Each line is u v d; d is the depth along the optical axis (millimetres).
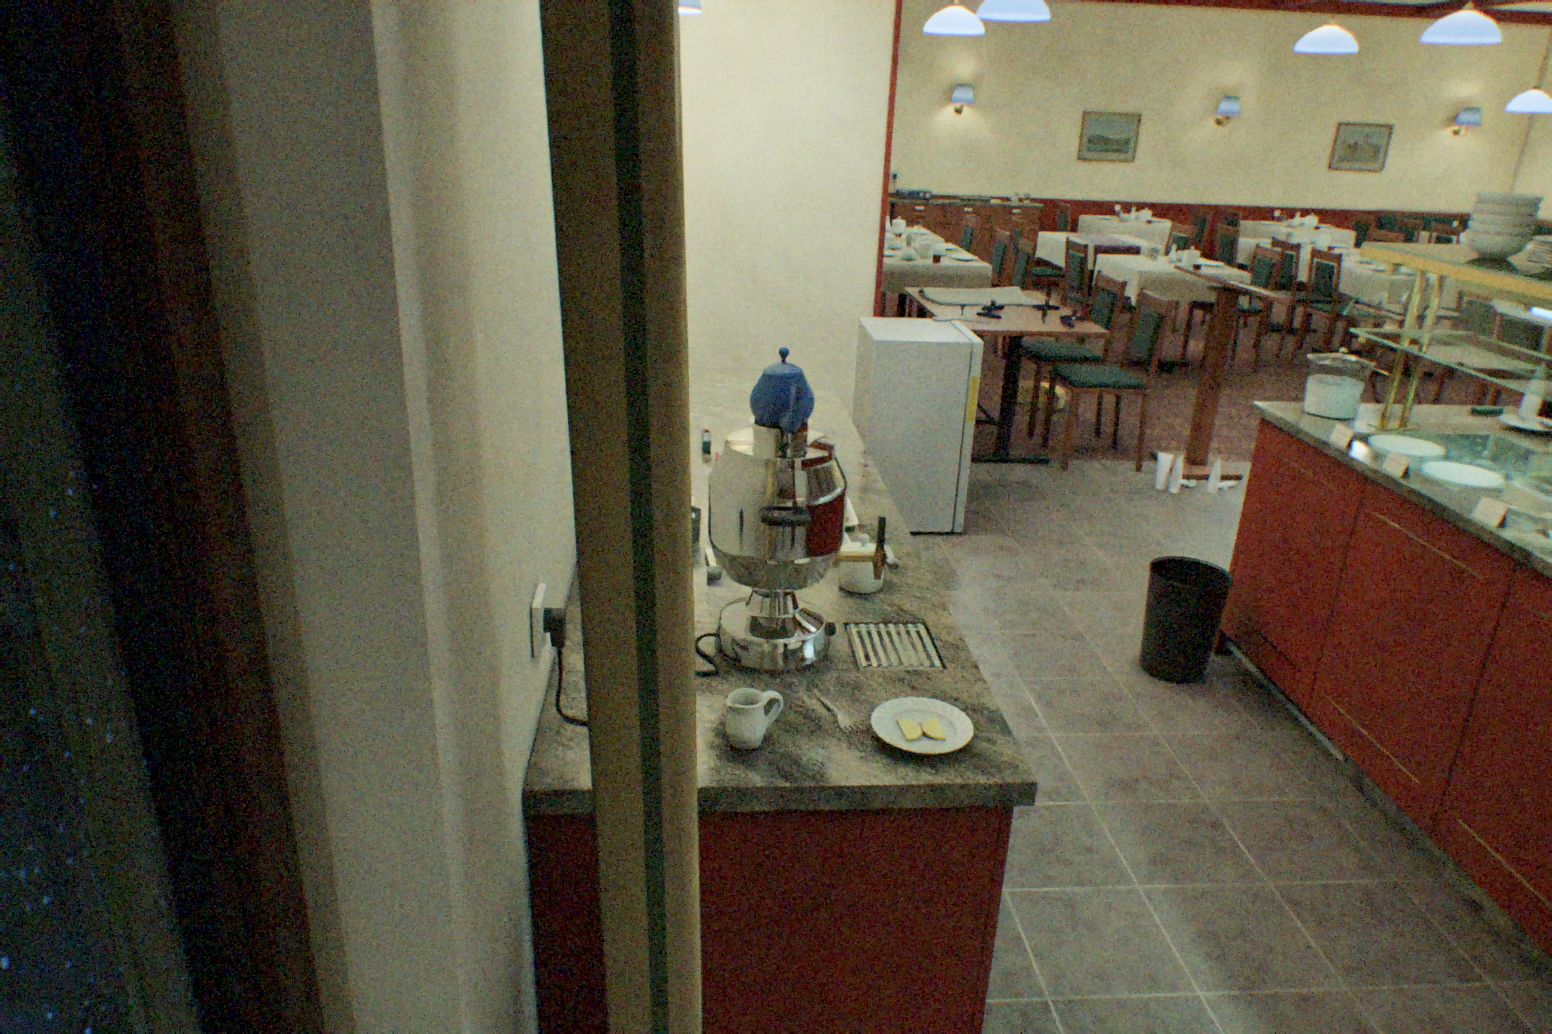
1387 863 2712
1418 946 2441
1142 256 8120
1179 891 2582
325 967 996
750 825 1487
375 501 835
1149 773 3041
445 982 1014
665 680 887
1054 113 10832
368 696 897
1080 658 3666
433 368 894
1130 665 3634
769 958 1577
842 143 4672
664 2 707
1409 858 2734
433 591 900
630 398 809
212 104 724
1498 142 11313
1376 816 2895
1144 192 11197
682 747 905
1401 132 11191
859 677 1725
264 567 848
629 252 770
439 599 923
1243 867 2675
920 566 2152
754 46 4501
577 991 1569
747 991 1596
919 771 1488
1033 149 10944
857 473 2678
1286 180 11274
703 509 2401
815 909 1550
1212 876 2638
